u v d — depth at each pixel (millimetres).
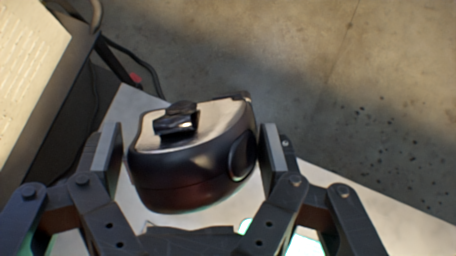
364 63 1465
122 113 535
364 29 1488
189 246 135
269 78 1451
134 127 532
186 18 1486
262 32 1481
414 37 1485
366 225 145
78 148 1215
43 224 151
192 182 178
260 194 519
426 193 1387
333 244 162
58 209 150
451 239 512
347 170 1397
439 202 1382
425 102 1443
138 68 1450
